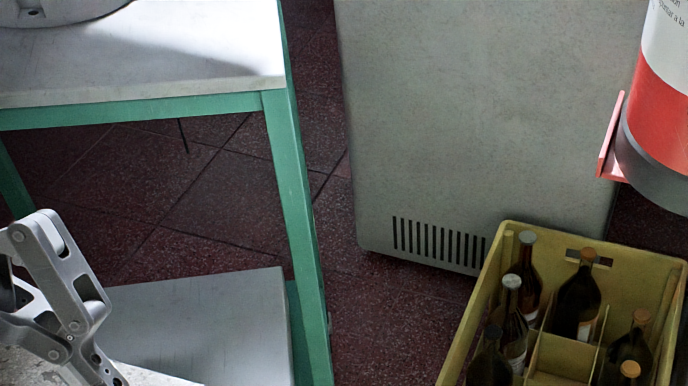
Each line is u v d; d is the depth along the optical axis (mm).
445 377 1311
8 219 1948
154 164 2092
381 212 1737
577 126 1427
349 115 1576
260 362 1280
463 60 1405
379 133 1582
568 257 1576
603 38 1297
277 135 819
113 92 755
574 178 1509
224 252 1887
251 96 783
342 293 1807
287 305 1440
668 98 551
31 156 2101
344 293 1807
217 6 848
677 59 531
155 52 789
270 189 2037
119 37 804
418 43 1410
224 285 1388
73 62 774
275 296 1373
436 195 1650
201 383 1253
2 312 397
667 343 1399
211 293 1376
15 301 417
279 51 796
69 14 808
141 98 764
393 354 1694
